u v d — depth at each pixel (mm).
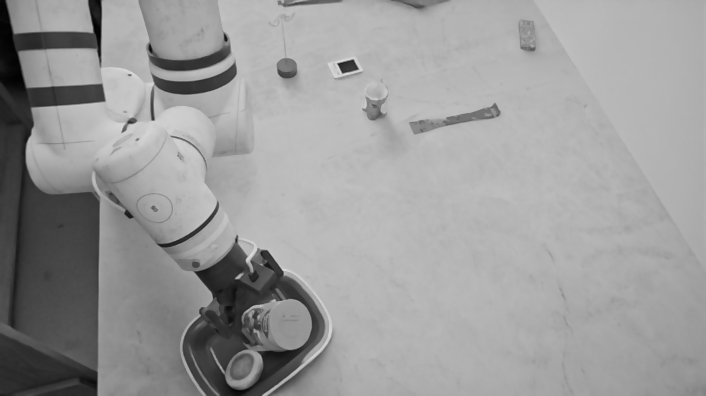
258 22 1458
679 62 1073
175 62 858
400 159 1231
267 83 1339
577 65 1409
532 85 1377
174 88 889
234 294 737
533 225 1153
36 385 1309
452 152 1249
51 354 1171
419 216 1152
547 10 1498
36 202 1959
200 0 821
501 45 1453
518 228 1147
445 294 1059
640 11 1151
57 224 1915
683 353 1016
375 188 1186
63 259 1844
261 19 1465
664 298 1075
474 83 1372
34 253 1851
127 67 1347
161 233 641
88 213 1945
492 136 1280
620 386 978
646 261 1118
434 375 973
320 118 1286
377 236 1121
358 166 1215
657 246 1139
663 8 1087
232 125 955
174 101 910
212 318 716
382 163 1223
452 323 1027
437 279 1075
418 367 980
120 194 611
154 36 849
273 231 1116
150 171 599
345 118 1290
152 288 1038
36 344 1114
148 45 915
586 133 1299
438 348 1000
